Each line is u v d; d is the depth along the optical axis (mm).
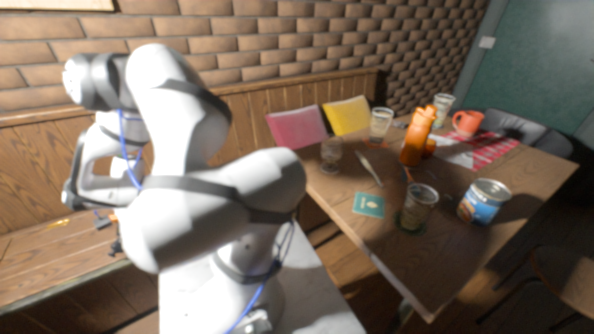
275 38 1193
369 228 629
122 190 632
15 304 708
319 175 816
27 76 800
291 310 510
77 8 770
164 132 303
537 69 1927
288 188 324
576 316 986
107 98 368
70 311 839
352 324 492
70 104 900
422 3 1623
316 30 1294
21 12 725
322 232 1513
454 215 679
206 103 336
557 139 1314
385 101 1965
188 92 326
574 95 1794
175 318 490
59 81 848
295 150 950
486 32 2141
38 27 758
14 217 910
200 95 333
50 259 832
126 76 369
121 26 863
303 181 347
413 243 593
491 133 1141
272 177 311
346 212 674
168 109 311
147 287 980
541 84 1932
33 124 833
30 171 880
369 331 1060
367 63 1630
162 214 245
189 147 289
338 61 1485
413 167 865
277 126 1296
